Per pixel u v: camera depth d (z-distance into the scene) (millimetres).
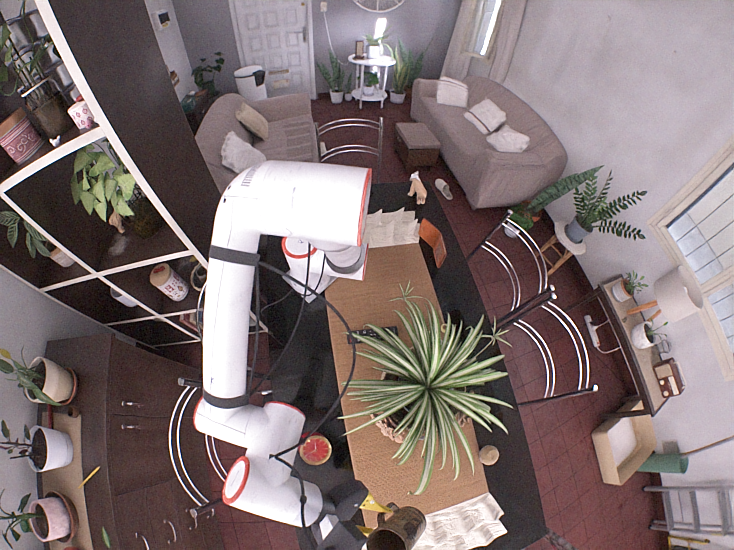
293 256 711
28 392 372
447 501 571
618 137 1251
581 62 1285
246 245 350
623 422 1235
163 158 524
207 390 336
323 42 2511
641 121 1028
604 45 1030
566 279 1921
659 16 550
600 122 1355
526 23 1585
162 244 703
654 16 579
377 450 652
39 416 438
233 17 1901
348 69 2926
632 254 1361
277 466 300
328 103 3153
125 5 243
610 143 1335
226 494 252
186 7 1585
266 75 2706
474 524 521
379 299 904
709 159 654
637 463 996
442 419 523
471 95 2411
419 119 2648
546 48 1532
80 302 787
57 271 601
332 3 2082
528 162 1742
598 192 1570
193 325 1245
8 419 310
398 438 607
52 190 419
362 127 2823
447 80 2399
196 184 734
